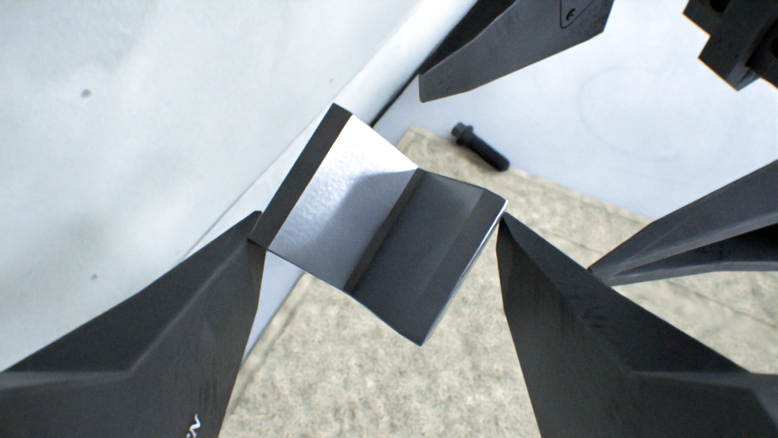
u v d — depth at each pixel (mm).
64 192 236
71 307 274
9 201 216
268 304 392
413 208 119
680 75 503
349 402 355
